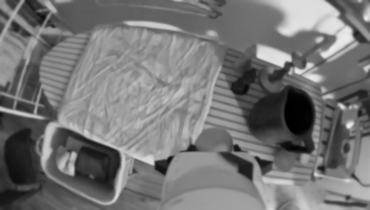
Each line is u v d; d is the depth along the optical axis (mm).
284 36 564
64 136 799
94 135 439
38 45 1033
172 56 485
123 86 469
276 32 562
